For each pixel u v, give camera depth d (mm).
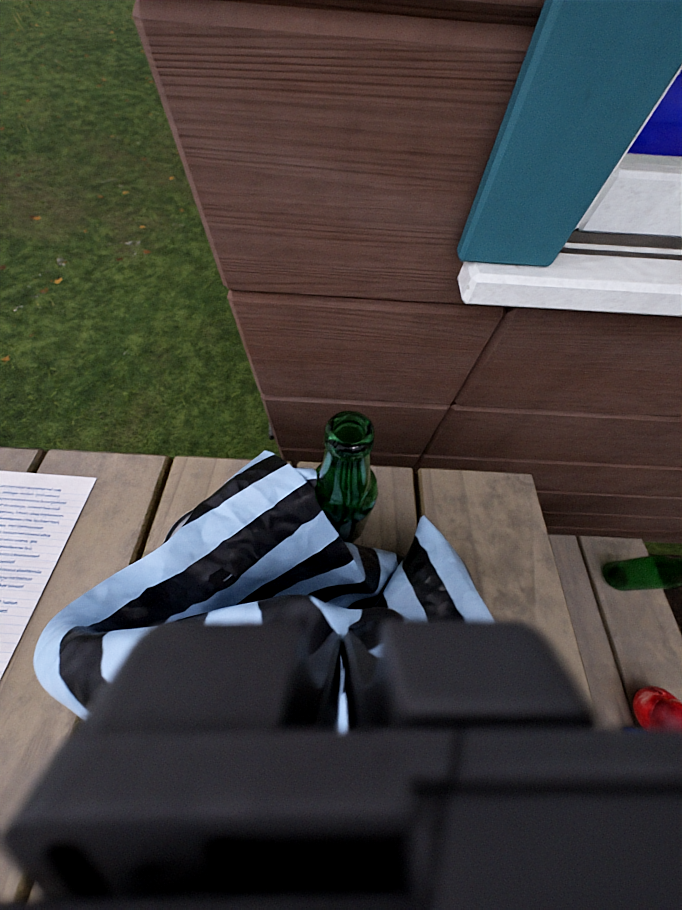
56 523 319
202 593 189
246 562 197
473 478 364
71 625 163
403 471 365
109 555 308
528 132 163
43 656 151
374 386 378
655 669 547
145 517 327
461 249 219
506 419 433
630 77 145
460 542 329
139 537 318
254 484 219
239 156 188
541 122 159
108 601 188
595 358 325
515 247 214
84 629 160
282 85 162
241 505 208
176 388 1317
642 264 235
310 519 215
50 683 146
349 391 389
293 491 215
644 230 248
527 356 326
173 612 195
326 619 130
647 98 151
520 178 180
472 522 340
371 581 255
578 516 846
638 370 339
